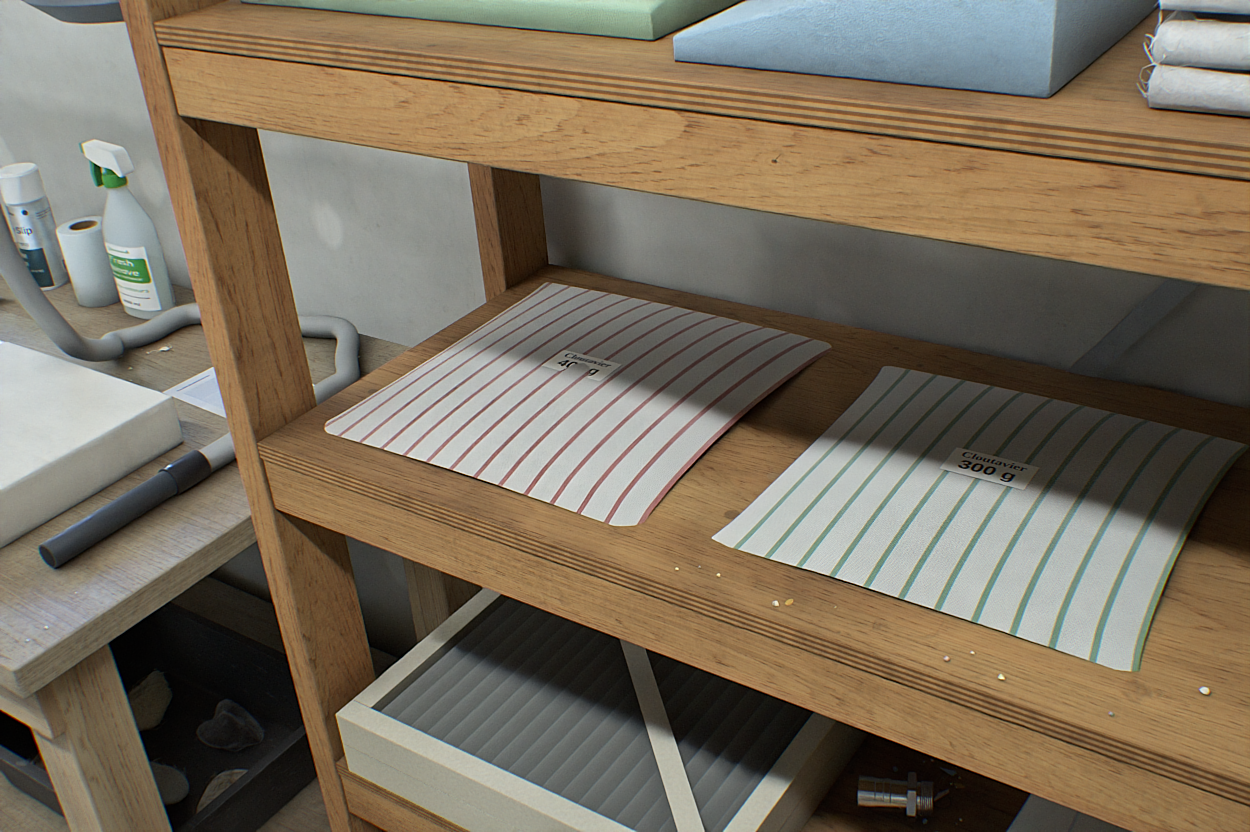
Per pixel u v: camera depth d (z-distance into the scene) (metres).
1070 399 1.301
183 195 1.221
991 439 1.204
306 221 1.962
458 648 1.605
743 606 1.057
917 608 1.039
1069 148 0.738
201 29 1.106
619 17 0.961
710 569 1.103
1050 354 1.378
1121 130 0.718
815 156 0.834
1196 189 0.712
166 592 1.483
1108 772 0.924
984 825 1.409
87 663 1.452
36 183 2.141
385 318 1.960
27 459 1.573
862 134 0.809
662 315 1.503
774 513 1.150
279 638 2.358
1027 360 1.396
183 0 1.157
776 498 1.170
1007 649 0.989
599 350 1.414
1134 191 0.731
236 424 1.347
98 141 1.990
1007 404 1.271
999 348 1.408
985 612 1.019
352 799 1.584
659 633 1.128
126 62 2.033
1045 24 0.753
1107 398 1.297
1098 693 0.942
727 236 1.542
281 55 1.065
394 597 2.286
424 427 1.322
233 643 2.159
